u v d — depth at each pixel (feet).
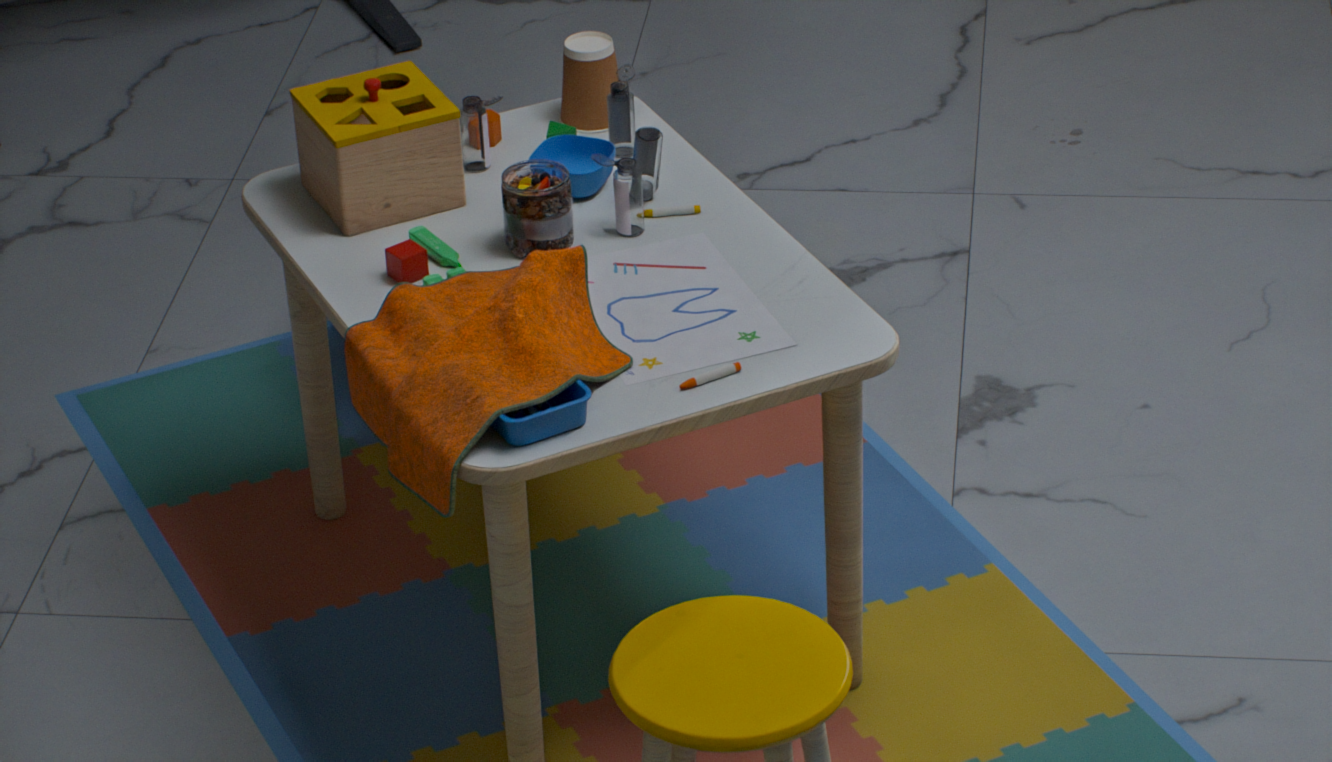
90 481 14.138
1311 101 16.869
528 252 12.306
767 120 16.940
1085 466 13.911
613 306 12.000
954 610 12.989
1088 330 14.914
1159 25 17.757
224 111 17.304
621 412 11.346
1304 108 16.802
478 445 11.195
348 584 13.328
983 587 13.121
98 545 13.694
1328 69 17.191
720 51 17.700
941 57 17.518
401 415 11.430
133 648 13.029
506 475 11.077
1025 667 12.636
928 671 12.639
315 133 12.557
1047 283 15.312
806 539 13.477
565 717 12.478
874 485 13.814
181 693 12.750
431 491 11.275
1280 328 14.858
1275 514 13.529
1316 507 13.561
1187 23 17.764
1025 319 15.026
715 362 11.613
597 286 12.134
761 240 12.400
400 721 12.499
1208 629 12.837
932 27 17.857
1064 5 18.037
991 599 13.045
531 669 11.739
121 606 13.292
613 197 12.760
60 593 13.392
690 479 13.915
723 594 13.154
